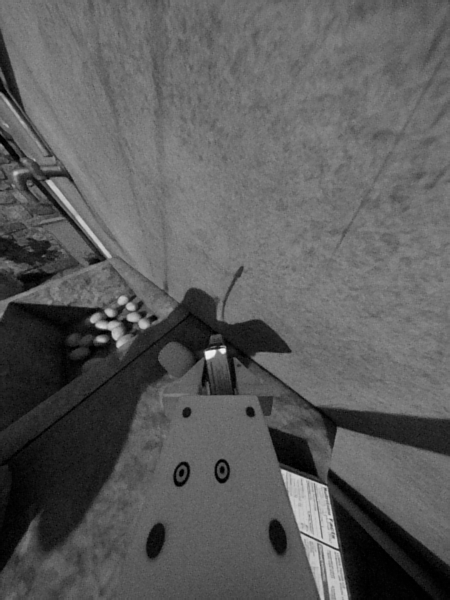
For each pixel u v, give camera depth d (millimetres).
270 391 109
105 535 138
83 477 170
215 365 136
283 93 50
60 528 144
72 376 513
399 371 84
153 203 163
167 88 75
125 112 106
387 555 447
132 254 460
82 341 568
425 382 78
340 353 109
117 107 109
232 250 121
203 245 147
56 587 121
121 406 225
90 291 728
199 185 102
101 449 188
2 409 297
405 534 297
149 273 458
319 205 63
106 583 120
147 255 332
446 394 74
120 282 822
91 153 196
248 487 54
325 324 102
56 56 120
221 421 79
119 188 204
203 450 65
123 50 79
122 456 181
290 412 196
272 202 76
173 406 107
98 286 745
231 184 85
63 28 97
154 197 154
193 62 61
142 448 185
